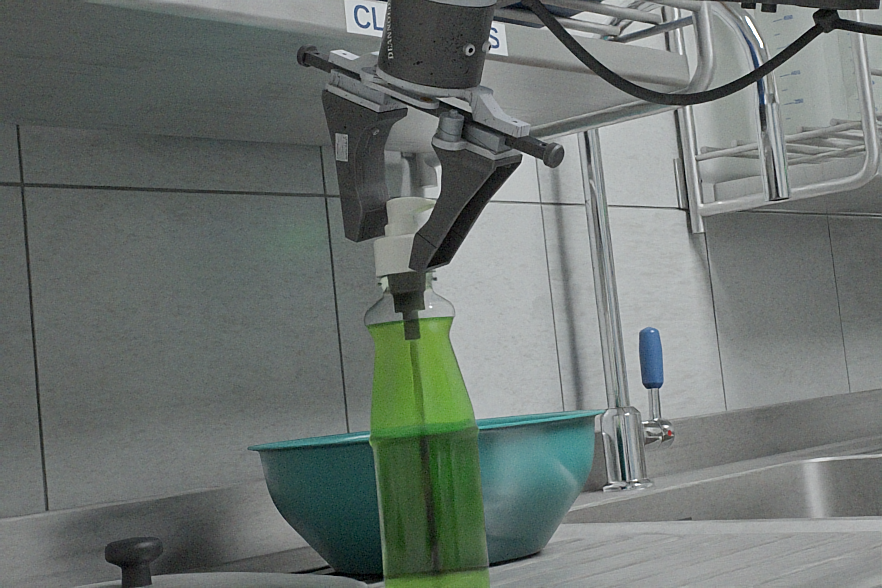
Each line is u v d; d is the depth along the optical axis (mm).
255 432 1237
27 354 1092
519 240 1526
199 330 1210
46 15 805
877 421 2004
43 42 860
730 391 1775
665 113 1758
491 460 990
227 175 1255
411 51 779
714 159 1823
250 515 1203
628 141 1694
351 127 833
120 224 1168
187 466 1182
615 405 1516
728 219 1827
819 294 1966
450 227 807
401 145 1339
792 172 1688
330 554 1044
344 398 1319
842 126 1631
